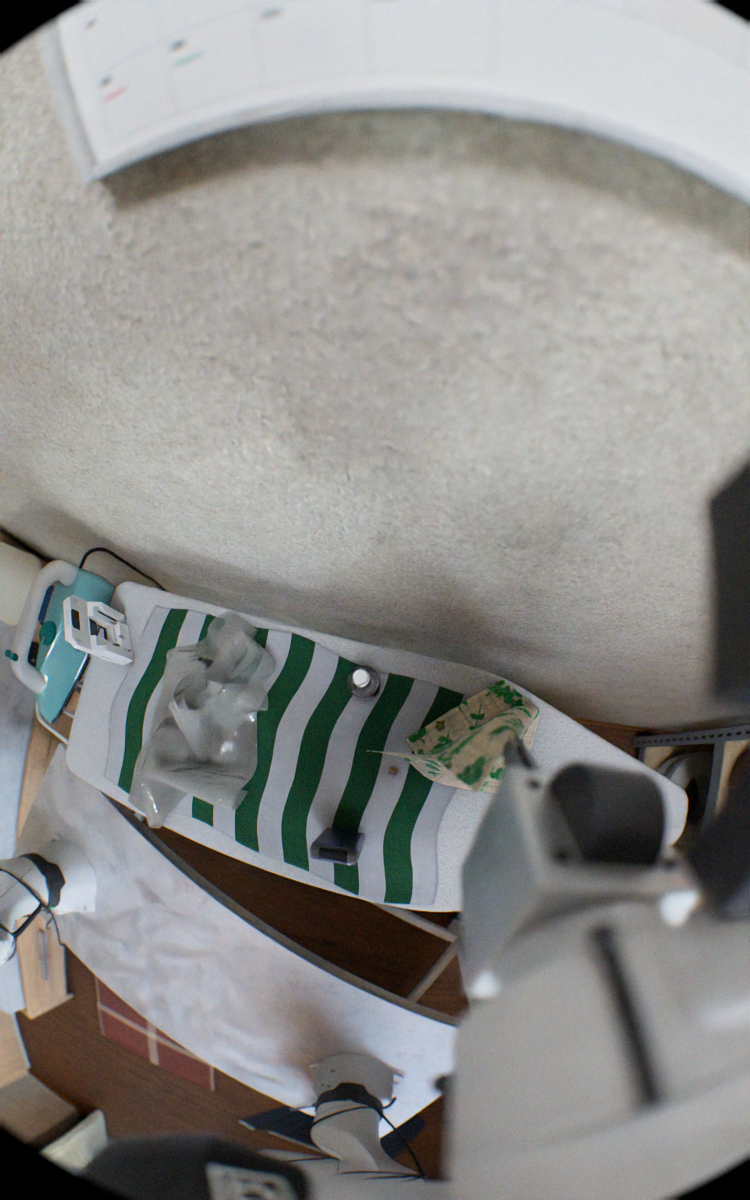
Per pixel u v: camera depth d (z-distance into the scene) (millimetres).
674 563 299
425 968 1030
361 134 84
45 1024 663
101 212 105
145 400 255
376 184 105
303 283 156
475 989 93
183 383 234
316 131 82
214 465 331
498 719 358
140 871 567
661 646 484
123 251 132
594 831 102
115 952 487
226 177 101
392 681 539
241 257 143
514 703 522
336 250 137
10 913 299
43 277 136
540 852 104
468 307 155
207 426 278
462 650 736
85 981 878
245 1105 672
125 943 500
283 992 489
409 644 787
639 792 112
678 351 137
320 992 492
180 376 228
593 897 87
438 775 485
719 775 775
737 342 117
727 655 54
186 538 524
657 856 98
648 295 119
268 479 337
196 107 59
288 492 351
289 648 556
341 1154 169
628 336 142
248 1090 726
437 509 324
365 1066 399
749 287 91
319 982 501
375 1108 288
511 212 106
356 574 502
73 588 536
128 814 629
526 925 89
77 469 385
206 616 575
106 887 545
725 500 63
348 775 497
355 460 287
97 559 805
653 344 140
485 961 95
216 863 1172
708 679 58
